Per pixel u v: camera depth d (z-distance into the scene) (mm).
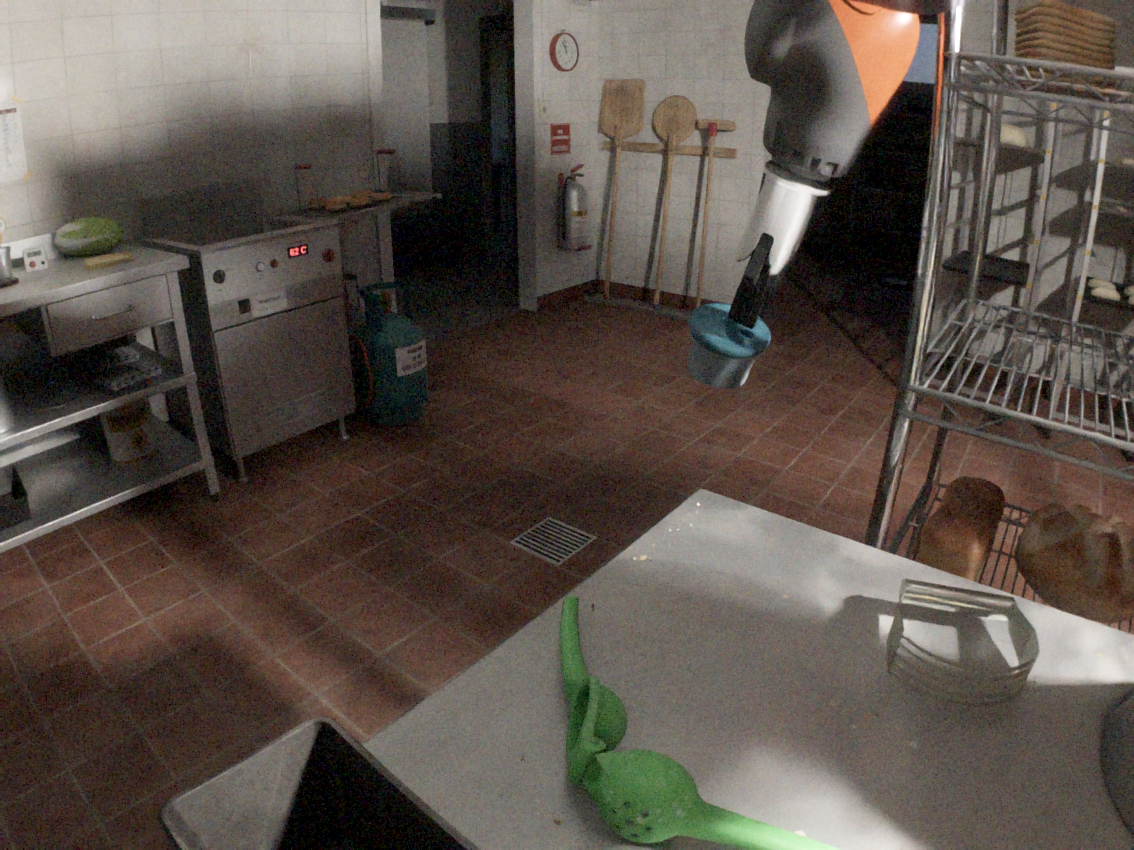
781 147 655
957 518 886
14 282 1883
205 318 2274
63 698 1512
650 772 370
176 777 1339
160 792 1296
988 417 3023
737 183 4097
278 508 2407
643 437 2899
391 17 5325
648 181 4489
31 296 1728
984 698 447
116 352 2378
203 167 2685
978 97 2967
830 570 634
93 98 2242
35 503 2053
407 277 5600
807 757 437
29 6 1933
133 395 2093
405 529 2294
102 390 2119
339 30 2964
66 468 2284
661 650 547
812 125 618
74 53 2126
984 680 441
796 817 393
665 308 4654
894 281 5558
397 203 2787
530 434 2939
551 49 4026
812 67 581
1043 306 3157
